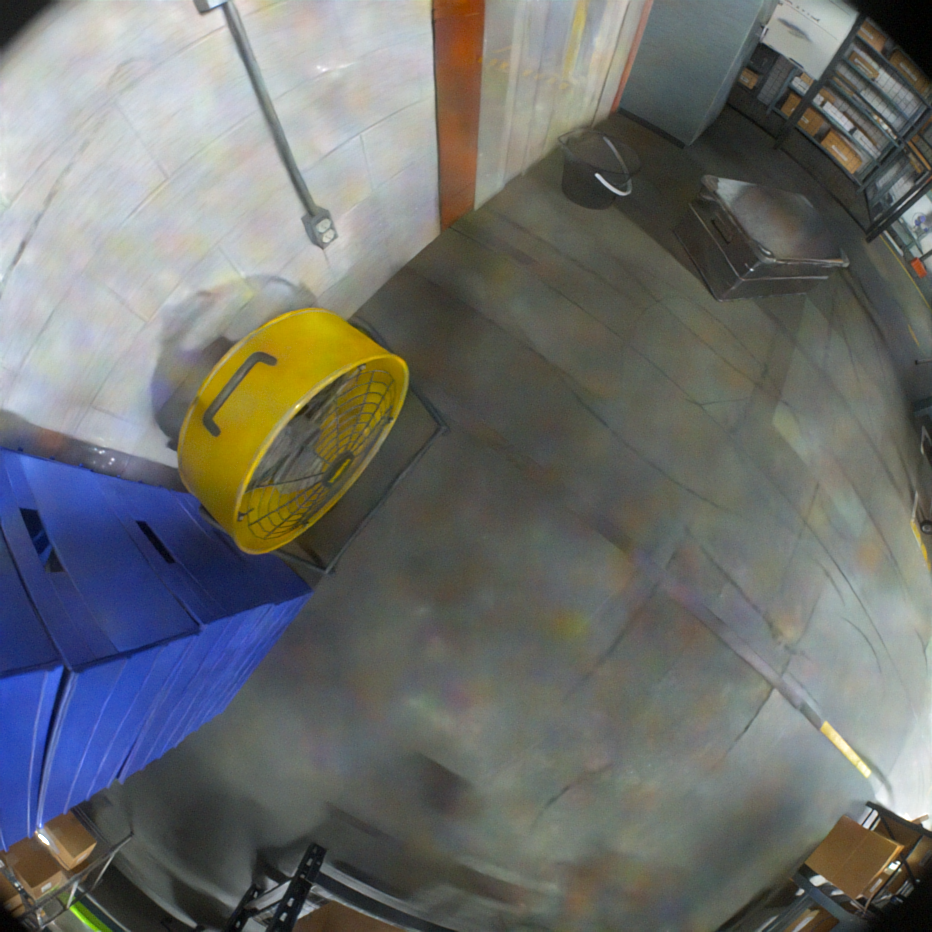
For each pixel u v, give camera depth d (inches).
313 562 43.64
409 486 44.88
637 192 52.31
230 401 21.80
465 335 47.60
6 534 10.14
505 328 47.74
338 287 41.45
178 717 24.87
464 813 38.50
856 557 42.49
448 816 38.42
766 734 38.64
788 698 39.44
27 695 6.80
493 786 39.20
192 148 15.16
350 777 39.39
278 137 19.33
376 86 21.46
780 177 56.53
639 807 37.83
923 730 32.17
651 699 40.67
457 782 39.35
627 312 48.24
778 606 41.94
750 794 36.70
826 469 44.86
